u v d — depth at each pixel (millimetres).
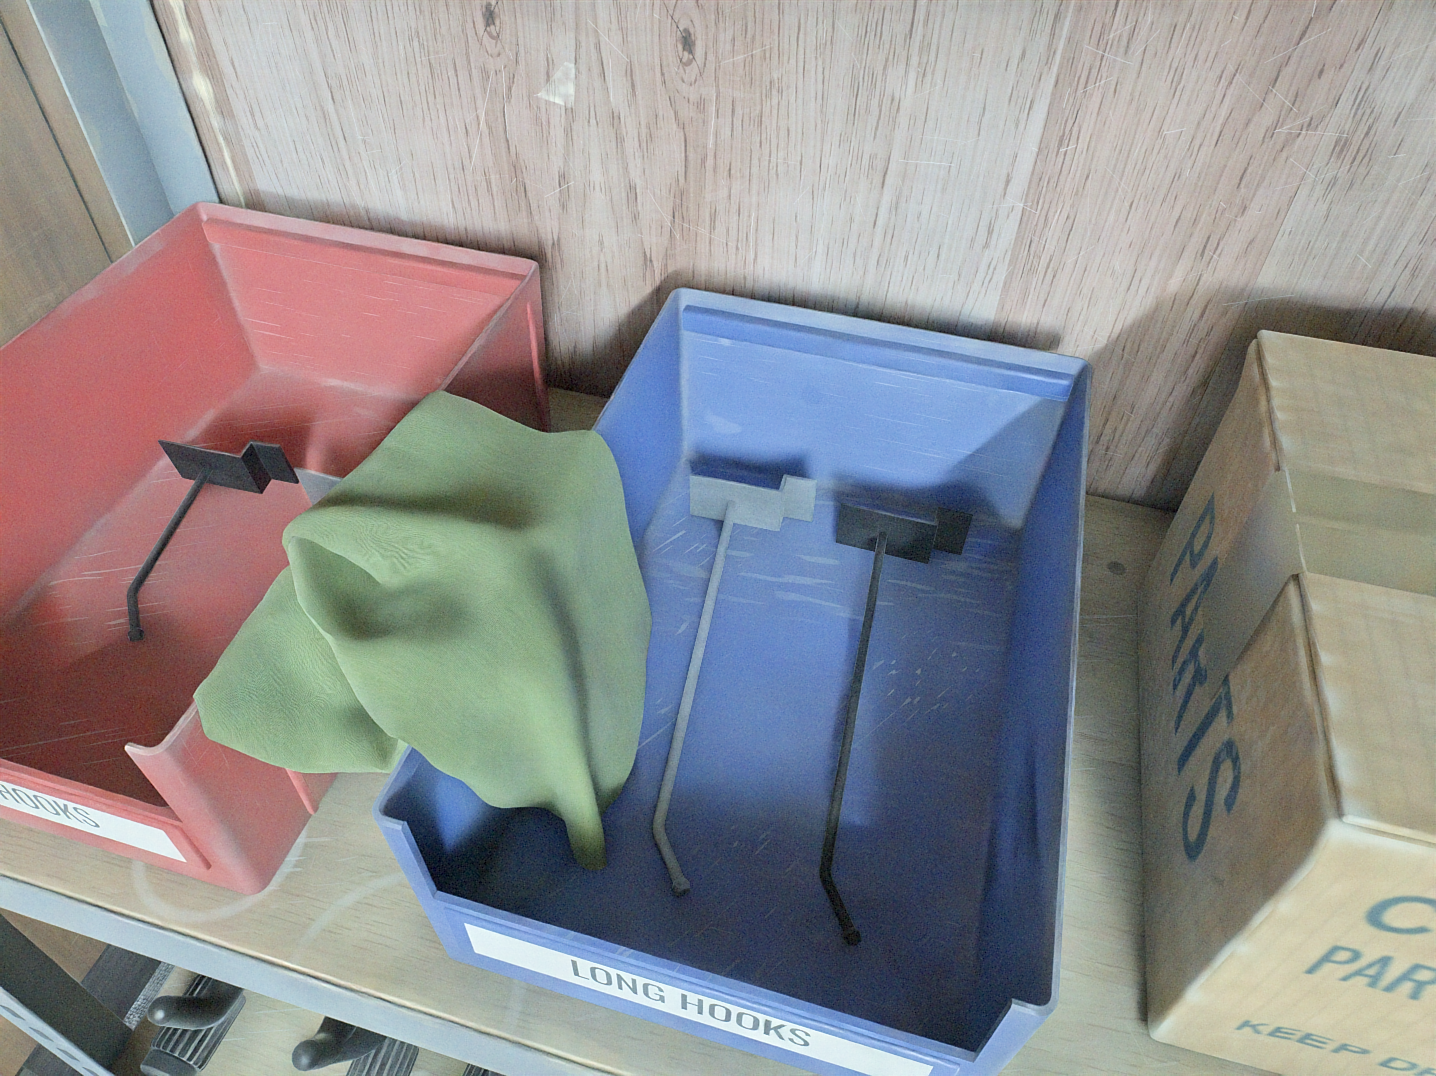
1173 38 406
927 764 438
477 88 506
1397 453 347
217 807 349
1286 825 286
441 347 567
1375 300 455
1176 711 396
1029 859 331
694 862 404
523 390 529
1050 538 444
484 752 339
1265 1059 353
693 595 501
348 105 533
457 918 336
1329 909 280
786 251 521
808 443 541
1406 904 271
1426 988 296
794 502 529
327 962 378
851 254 512
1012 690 447
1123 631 496
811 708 456
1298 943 296
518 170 532
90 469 512
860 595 503
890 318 531
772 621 491
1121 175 448
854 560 519
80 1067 681
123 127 563
